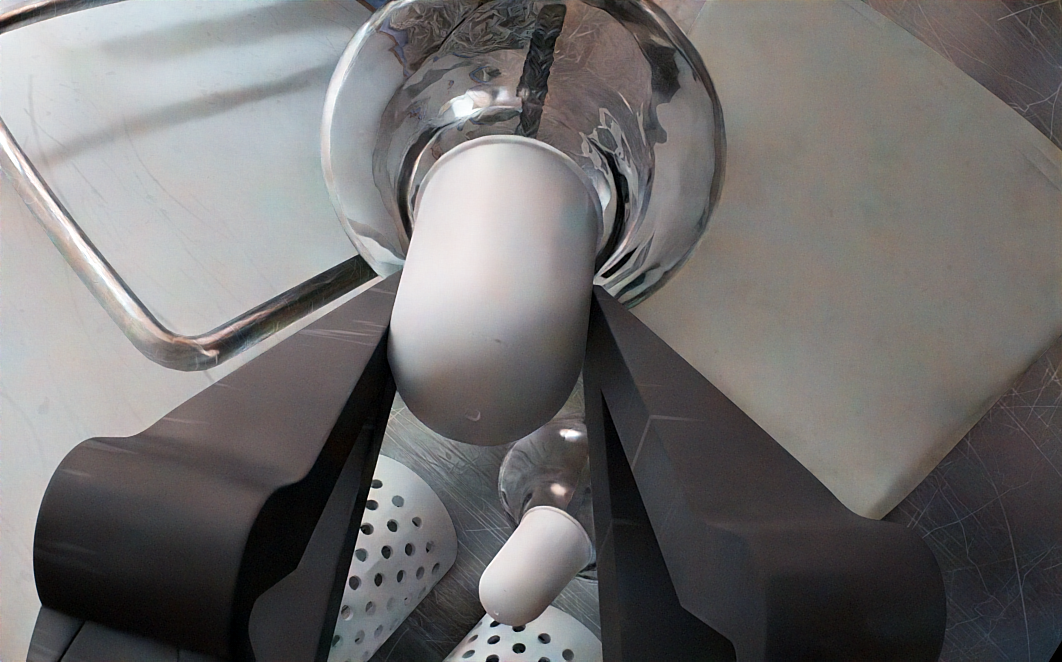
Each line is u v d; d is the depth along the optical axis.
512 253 0.103
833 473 0.291
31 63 0.791
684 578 0.077
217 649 0.056
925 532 0.299
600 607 0.106
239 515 0.058
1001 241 0.238
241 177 0.835
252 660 0.062
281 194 0.847
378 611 0.394
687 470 0.083
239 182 0.828
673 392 0.098
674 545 0.081
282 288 0.753
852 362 0.286
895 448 0.285
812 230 0.277
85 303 0.626
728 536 0.068
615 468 0.108
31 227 0.646
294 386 0.087
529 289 0.099
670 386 0.099
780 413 0.299
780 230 0.283
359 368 0.093
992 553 0.284
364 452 0.105
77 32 0.873
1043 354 0.247
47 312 0.598
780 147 0.271
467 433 0.101
